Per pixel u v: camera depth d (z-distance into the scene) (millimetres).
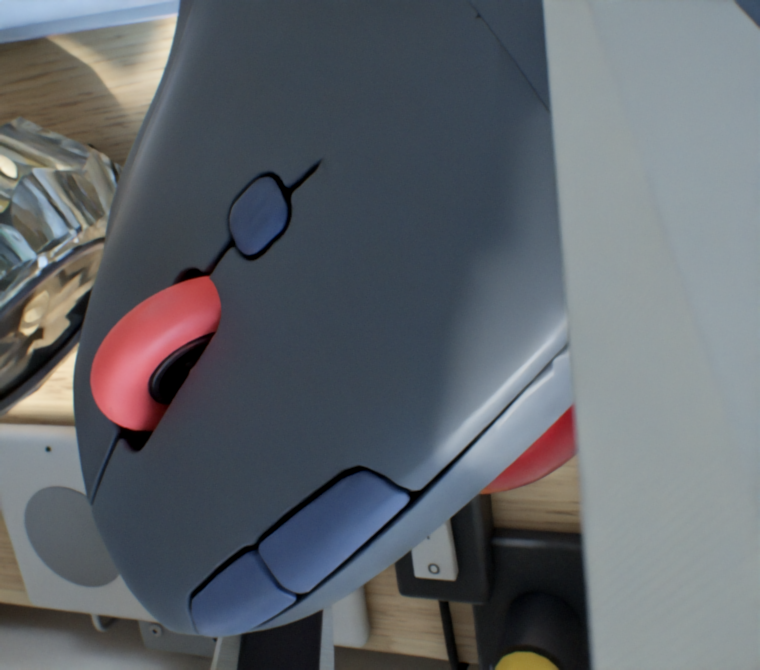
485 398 71
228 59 91
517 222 70
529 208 70
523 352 70
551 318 70
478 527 359
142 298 95
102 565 451
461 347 72
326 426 78
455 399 72
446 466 76
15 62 375
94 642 516
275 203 82
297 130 82
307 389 79
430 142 74
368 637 419
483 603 372
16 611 555
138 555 93
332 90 80
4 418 456
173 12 309
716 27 52
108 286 101
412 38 76
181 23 105
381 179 76
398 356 74
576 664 380
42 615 548
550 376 72
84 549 451
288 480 80
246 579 83
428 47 75
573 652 352
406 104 76
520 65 72
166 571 90
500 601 381
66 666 498
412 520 78
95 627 529
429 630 415
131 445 95
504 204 71
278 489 81
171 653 497
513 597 378
